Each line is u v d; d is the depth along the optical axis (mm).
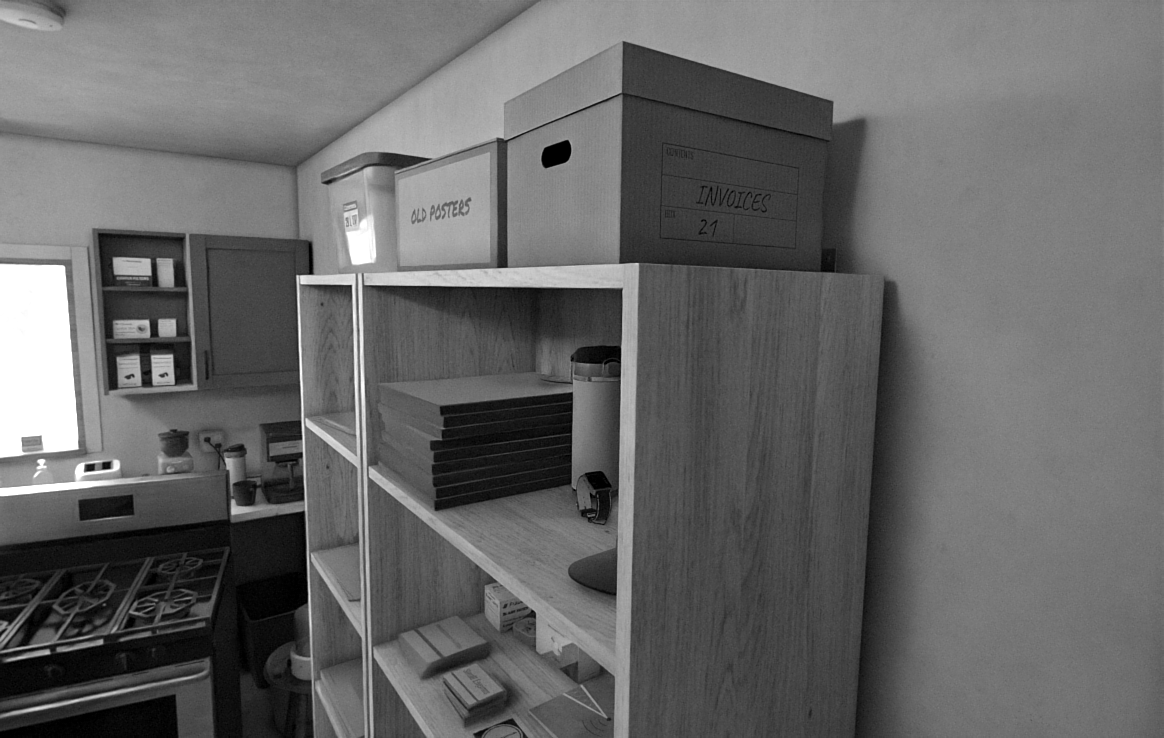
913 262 764
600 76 626
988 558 713
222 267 3000
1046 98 645
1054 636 665
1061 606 659
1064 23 630
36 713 1769
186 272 3014
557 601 715
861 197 813
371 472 1227
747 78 688
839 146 834
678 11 1057
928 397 758
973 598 729
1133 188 594
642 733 606
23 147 2785
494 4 1418
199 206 3184
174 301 3151
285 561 3589
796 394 693
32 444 2927
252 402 3411
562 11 1329
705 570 635
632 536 574
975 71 697
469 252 944
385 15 1486
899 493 793
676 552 608
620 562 590
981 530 718
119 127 2612
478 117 1665
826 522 751
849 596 797
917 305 762
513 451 1070
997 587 707
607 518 978
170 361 2964
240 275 3047
